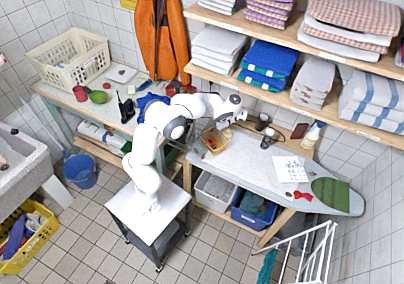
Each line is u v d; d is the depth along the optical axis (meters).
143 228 1.374
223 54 1.283
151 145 1.037
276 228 1.694
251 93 1.293
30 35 1.768
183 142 1.578
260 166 1.528
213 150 1.480
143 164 1.105
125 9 1.702
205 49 1.310
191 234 2.112
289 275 1.954
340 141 1.649
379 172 1.476
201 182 2.138
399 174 1.266
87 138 2.482
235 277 1.924
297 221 2.233
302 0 1.181
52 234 2.036
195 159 1.534
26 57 1.803
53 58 1.908
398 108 1.048
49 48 1.853
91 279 1.860
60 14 1.908
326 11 0.945
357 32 1.105
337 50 0.982
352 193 1.445
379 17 0.907
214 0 1.103
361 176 1.694
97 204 2.232
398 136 1.145
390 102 1.044
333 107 1.247
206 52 1.301
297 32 1.065
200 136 1.654
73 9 1.935
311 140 1.590
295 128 1.632
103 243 2.026
